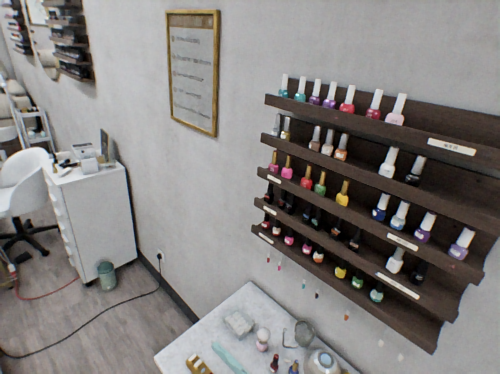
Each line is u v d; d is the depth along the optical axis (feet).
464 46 1.622
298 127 2.568
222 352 2.948
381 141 2.109
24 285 6.431
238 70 2.961
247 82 2.917
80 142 8.523
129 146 5.764
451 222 1.890
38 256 7.261
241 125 3.166
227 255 4.181
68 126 9.048
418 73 1.820
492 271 1.833
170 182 4.868
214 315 3.350
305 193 2.363
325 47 2.216
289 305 3.454
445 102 1.761
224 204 3.858
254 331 3.208
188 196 4.540
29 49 9.829
